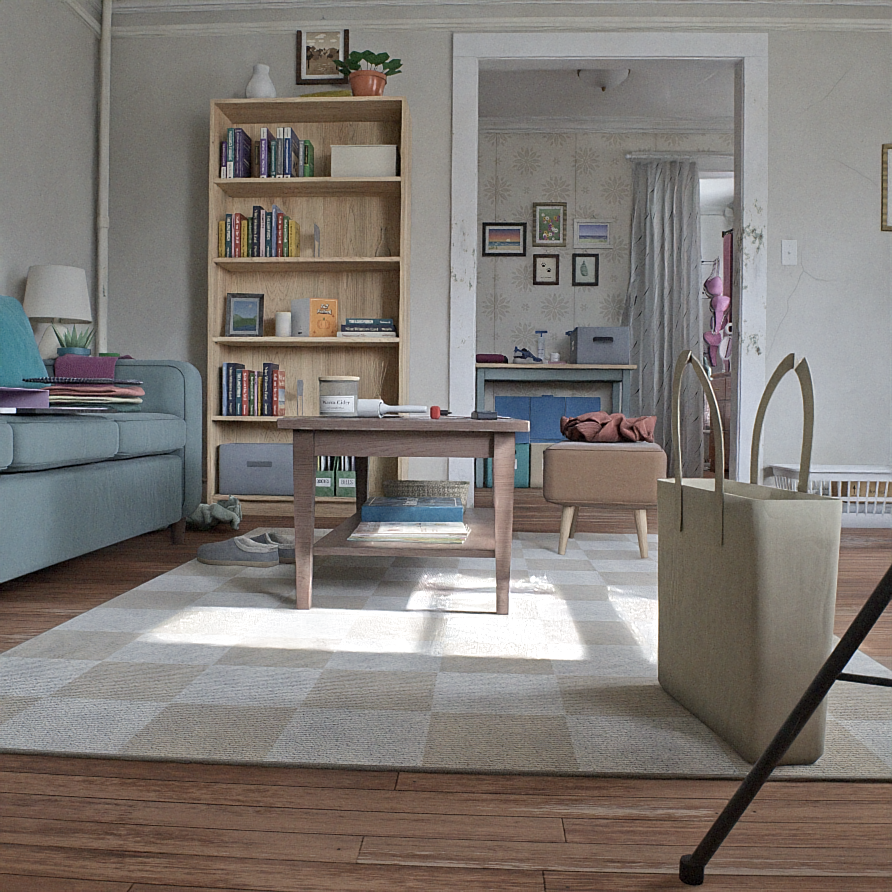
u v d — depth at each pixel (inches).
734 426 154.89
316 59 154.69
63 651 61.06
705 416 293.80
